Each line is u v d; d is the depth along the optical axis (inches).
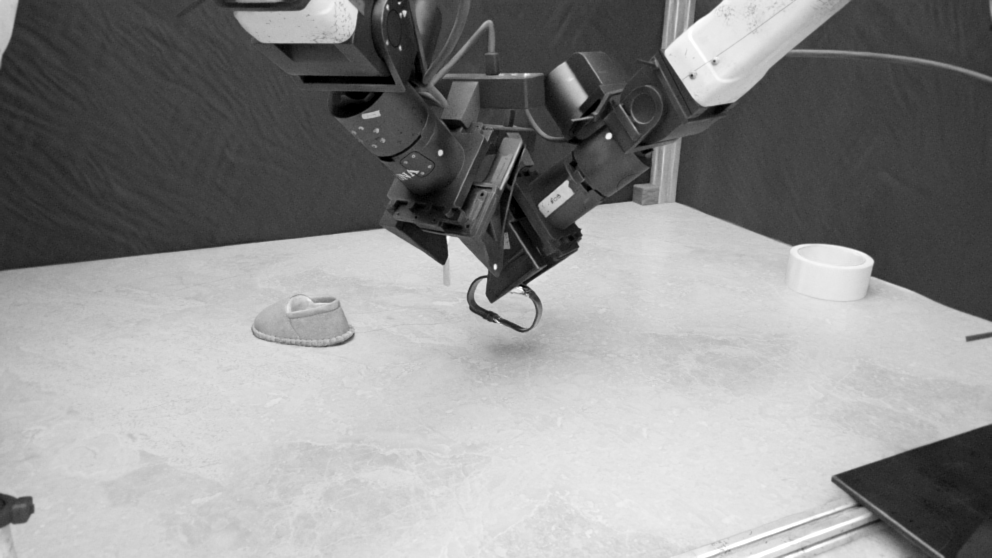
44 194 35.86
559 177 22.81
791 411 22.68
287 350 27.12
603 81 21.66
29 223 36.13
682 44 18.54
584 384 24.45
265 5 12.46
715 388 24.15
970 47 28.89
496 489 18.85
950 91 29.97
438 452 20.51
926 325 29.28
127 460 20.16
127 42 34.94
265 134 39.06
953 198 30.41
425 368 25.64
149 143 37.01
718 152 45.24
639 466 19.83
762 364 25.89
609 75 22.06
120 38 34.74
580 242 40.94
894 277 33.91
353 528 17.38
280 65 15.45
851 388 24.13
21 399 23.53
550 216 23.32
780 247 39.91
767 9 16.92
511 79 20.12
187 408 22.94
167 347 27.40
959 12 29.12
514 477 19.35
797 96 38.30
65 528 17.40
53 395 23.79
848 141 35.25
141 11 34.73
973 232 29.63
